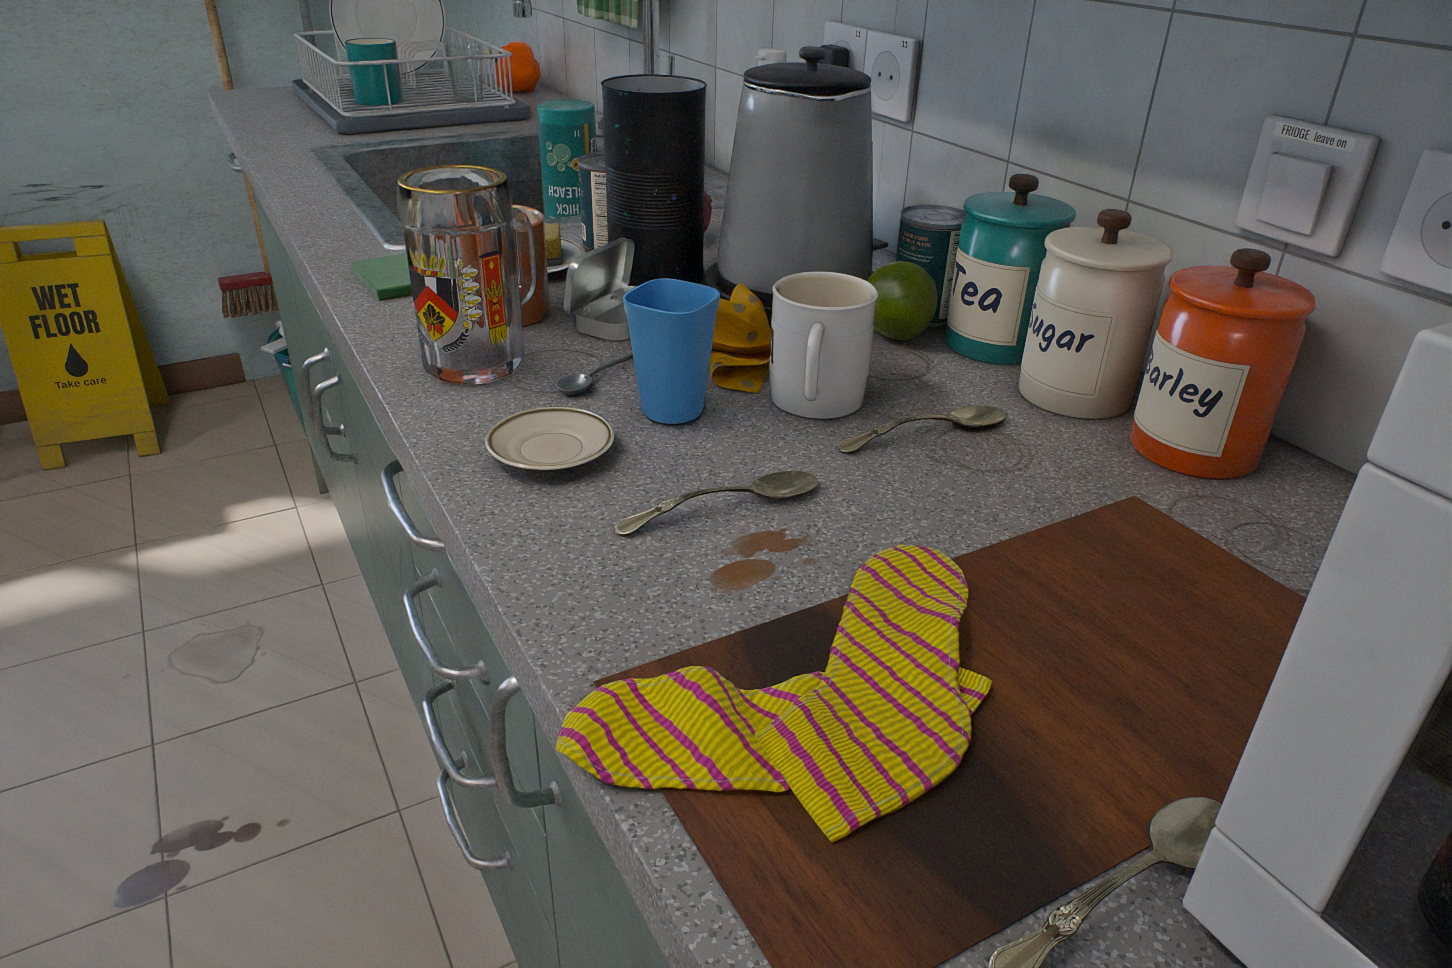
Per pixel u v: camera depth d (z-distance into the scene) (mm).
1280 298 683
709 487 706
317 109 1713
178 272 2668
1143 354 798
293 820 1558
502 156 1634
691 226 997
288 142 1558
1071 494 709
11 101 2328
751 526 664
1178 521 682
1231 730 511
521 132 1647
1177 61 790
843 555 638
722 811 459
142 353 2612
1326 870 342
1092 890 409
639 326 740
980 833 452
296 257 1145
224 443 2569
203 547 2176
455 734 1207
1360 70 674
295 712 1758
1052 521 679
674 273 1009
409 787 1620
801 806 463
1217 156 779
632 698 510
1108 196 878
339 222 1213
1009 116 957
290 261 1649
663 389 761
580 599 593
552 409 769
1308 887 350
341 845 1521
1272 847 360
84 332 2382
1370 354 712
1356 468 740
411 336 921
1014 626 579
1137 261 746
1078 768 487
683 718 493
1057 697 529
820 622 578
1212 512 693
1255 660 559
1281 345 678
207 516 2279
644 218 976
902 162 1110
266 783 1620
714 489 672
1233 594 611
